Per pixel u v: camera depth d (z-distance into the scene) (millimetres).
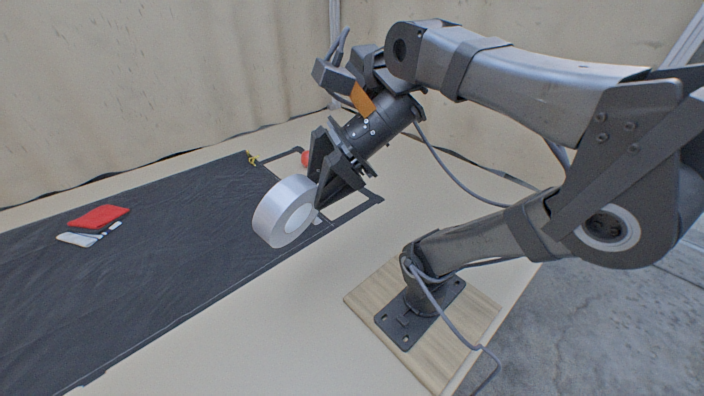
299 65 1097
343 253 604
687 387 1080
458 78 251
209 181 812
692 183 180
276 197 365
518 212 248
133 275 555
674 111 142
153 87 813
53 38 636
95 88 721
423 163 900
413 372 413
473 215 703
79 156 779
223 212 706
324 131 405
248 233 648
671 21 494
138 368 424
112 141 799
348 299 505
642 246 173
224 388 404
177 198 749
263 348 448
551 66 201
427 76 282
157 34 758
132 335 462
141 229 655
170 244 620
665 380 1098
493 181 822
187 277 552
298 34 1033
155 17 738
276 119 1127
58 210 709
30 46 628
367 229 662
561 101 191
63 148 742
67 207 719
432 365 420
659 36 510
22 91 646
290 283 544
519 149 800
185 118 904
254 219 377
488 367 1132
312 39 1070
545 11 628
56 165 743
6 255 593
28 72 645
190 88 864
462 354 432
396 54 327
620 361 1152
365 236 644
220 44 880
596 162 178
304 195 380
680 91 142
